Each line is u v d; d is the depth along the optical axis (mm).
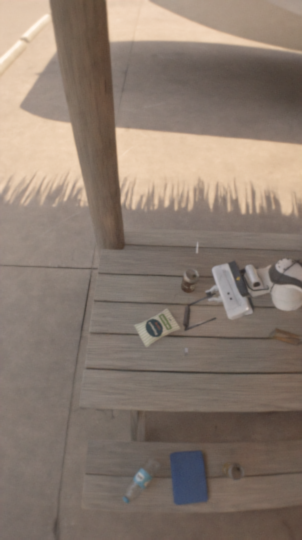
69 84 897
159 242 1808
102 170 1201
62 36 767
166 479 1124
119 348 1135
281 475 1127
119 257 1377
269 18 2515
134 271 1335
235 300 932
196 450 1189
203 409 1017
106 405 1018
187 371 1097
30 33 5062
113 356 1117
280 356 1128
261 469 1143
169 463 1159
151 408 1017
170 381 1070
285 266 796
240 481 1119
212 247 1797
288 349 1144
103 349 1132
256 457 1171
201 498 1072
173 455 1164
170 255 1390
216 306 1247
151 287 1290
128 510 1056
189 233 1853
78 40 770
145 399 1033
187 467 1138
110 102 992
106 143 1105
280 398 1038
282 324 1204
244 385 1065
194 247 1802
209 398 1039
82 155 1146
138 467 1148
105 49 833
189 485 1100
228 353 1133
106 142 1101
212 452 1184
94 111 974
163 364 1105
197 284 1304
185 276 1190
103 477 1123
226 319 1213
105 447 1189
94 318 1203
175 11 2752
